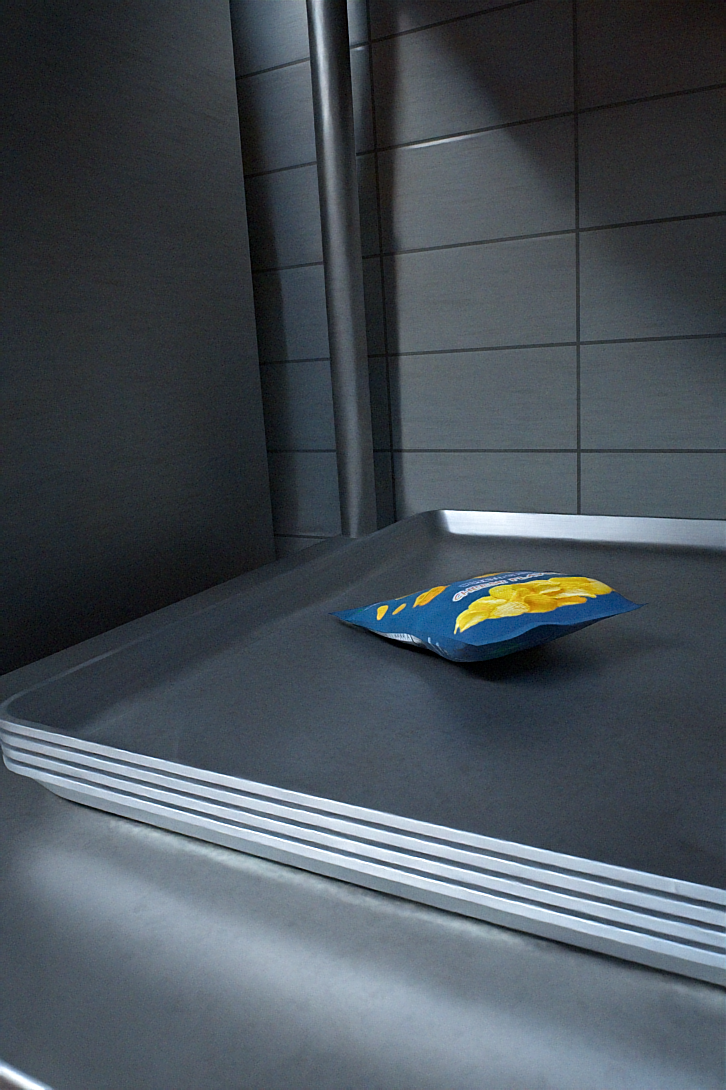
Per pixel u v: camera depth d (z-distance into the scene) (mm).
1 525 584
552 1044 206
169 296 724
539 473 793
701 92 654
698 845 251
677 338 706
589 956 236
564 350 755
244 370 826
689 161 670
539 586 404
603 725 337
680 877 201
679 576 545
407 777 305
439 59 747
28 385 598
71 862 298
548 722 343
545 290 751
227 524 816
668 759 305
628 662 402
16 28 567
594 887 212
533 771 303
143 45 676
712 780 288
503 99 729
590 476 770
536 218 739
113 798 298
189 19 723
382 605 449
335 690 390
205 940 253
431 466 847
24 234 586
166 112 706
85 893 279
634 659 406
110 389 669
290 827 259
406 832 240
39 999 231
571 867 214
